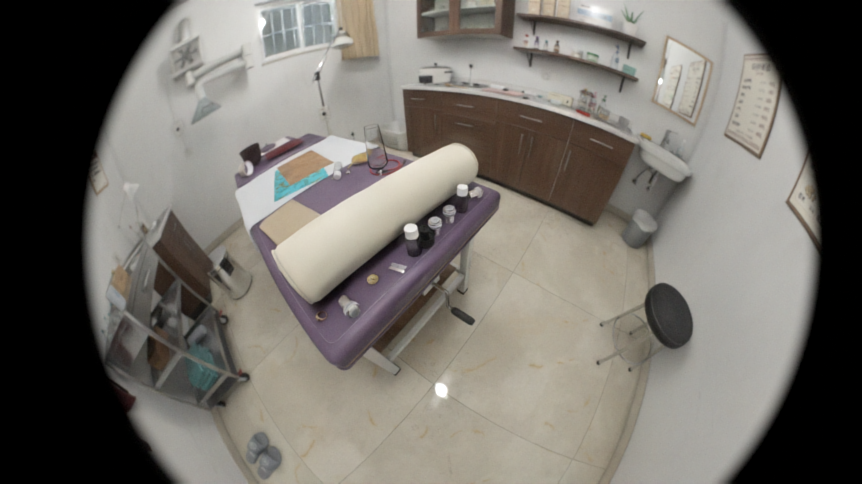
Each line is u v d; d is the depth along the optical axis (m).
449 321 1.066
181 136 0.638
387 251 0.505
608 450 0.517
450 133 1.821
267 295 1.088
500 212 1.675
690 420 0.248
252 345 0.840
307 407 0.687
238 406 0.559
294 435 0.565
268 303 1.050
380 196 0.437
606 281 1.217
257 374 0.732
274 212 0.595
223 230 1.389
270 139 1.489
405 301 0.456
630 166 1.376
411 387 0.828
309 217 0.571
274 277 0.439
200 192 1.033
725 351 0.268
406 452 0.612
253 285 1.126
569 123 1.169
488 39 1.367
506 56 1.413
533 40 1.180
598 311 1.072
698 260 0.672
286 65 1.178
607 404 0.695
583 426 0.644
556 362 0.894
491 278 1.252
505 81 1.595
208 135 0.895
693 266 0.706
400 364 0.902
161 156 0.517
